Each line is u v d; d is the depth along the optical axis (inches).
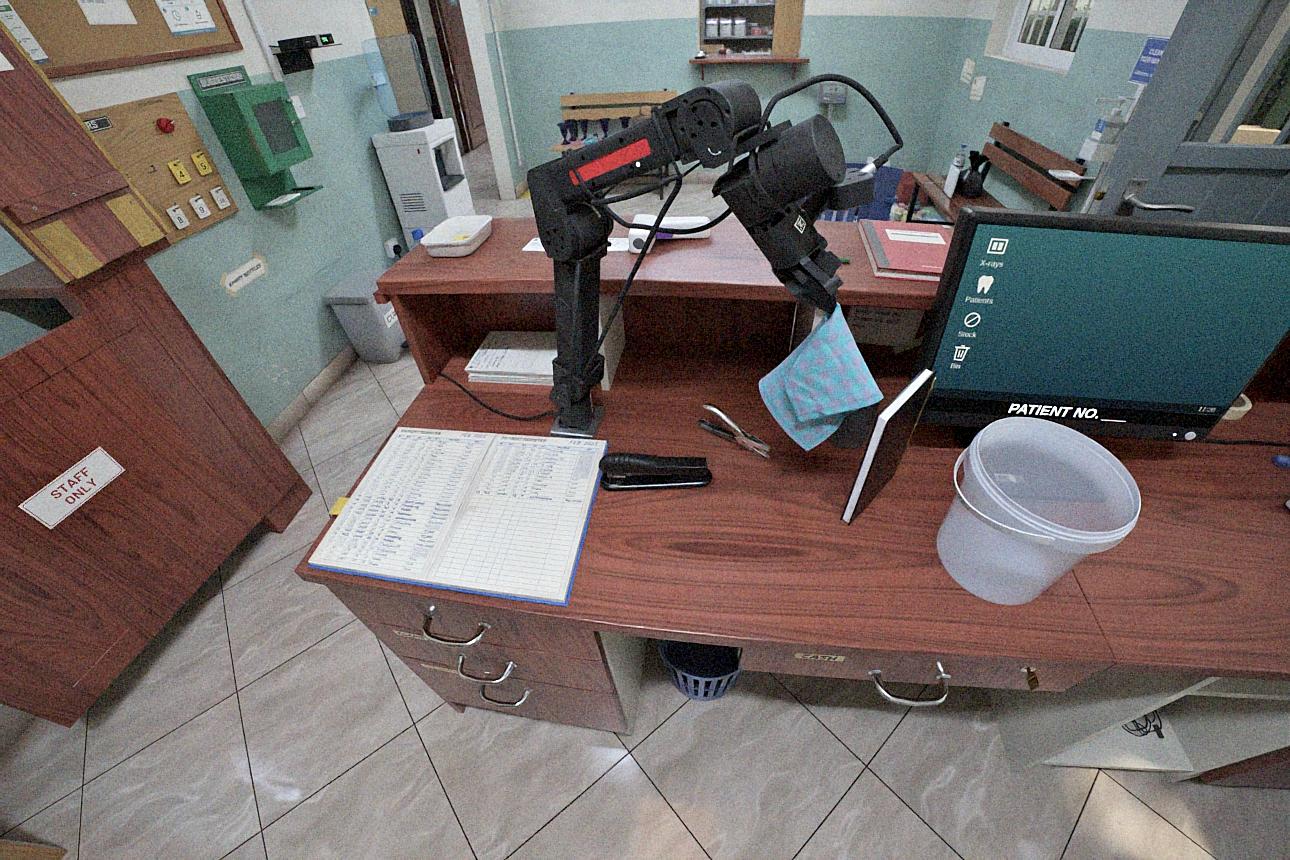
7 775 42.37
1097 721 31.99
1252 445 30.84
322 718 47.19
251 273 72.03
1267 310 21.88
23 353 36.57
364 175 94.84
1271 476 28.70
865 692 47.48
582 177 21.56
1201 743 36.41
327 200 86.02
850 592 25.21
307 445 78.97
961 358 26.45
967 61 126.38
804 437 26.61
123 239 42.52
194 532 52.88
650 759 44.16
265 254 74.26
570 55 148.76
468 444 34.29
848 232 35.91
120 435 44.56
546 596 25.50
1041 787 39.76
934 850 37.24
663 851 38.61
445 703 48.45
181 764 43.61
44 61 44.00
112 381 43.35
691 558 27.38
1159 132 34.69
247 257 71.08
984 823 38.26
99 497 43.27
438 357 41.05
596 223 24.39
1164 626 22.25
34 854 35.65
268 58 69.73
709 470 31.59
